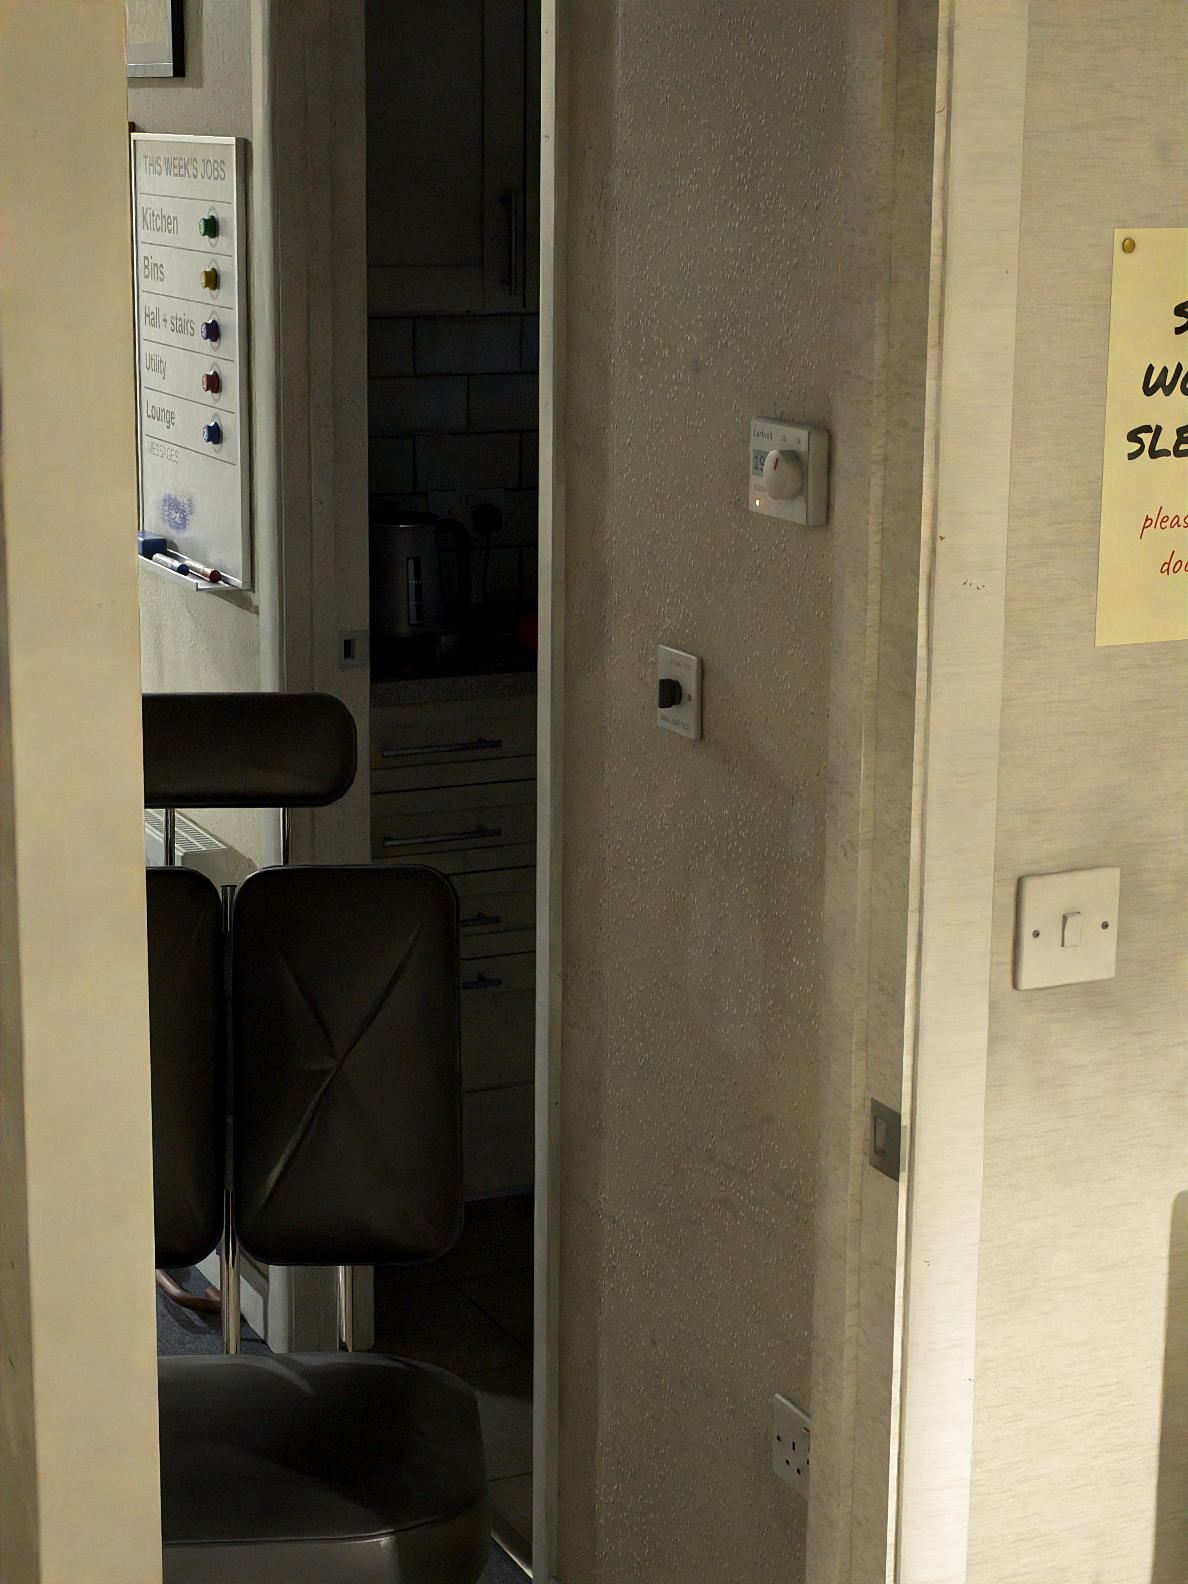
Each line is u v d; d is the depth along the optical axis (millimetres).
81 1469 1055
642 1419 3320
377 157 4820
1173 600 2218
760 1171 3015
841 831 2228
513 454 5367
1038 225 2104
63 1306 1039
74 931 1013
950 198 2062
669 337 3038
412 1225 3065
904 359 2115
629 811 3217
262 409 4119
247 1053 3089
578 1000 3378
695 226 2967
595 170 3158
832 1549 2338
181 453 4468
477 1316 4568
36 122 953
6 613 984
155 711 3088
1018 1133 2258
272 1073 3075
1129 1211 2319
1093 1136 2289
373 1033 3067
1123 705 2219
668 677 3086
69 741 999
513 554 5407
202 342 4335
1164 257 2153
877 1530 2295
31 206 958
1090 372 2148
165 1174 3058
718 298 2937
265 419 4114
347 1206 3063
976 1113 2219
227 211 4187
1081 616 2187
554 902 3391
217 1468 2734
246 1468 2735
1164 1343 2361
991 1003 2223
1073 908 2226
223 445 4290
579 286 3217
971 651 2135
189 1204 3067
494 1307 4603
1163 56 2120
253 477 4221
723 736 3007
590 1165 3387
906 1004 2191
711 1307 3142
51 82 952
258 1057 3083
